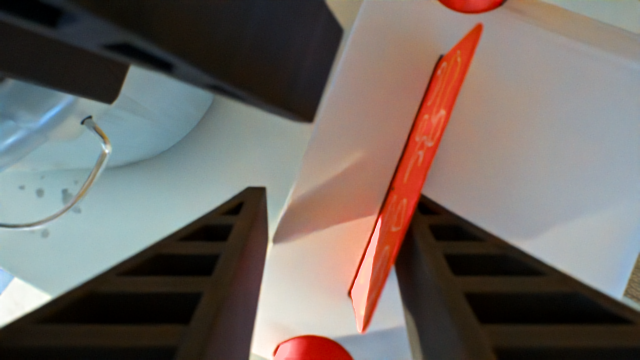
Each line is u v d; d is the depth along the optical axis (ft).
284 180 1.347
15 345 0.169
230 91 0.184
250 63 0.165
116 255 1.323
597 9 1.400
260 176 1.346
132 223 1.330
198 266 0.240
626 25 1.400
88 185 0.560
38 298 2.997
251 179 1.345
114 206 1.331
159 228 1.331
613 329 0.175
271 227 1.339
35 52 0.353
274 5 0.169
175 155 1.344
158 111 0.936
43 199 1.327
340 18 1.379
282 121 1.357
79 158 0.899
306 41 0.191
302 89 0.197
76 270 1.318
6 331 0.174
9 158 0.477
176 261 0.239
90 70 0.379
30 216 1.324
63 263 1.318
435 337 0.204
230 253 0.234
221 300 0.194
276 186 1.346
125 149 1.019
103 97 0.388
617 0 1.404
